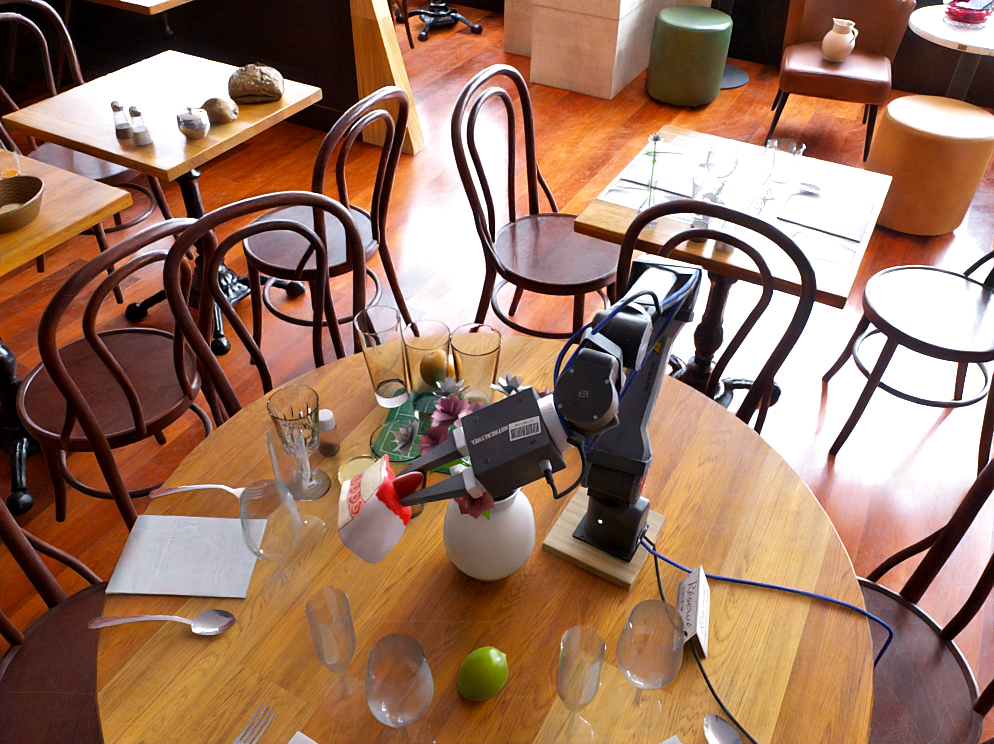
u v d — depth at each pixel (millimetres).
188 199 2643
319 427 1335
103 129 2305
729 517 1293
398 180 3700
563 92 4521
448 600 1166
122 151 2204
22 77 4404
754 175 2188
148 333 2090
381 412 1459
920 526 2242
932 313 2232
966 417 2580
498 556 1114
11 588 2031
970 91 4480
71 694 1357
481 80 2199
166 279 1618
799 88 3827
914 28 3481
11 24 4261
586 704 1053
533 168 2515
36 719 1323
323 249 1786
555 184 3702
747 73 4799
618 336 850
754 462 1385
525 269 2353
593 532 1217
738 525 1281
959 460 2436
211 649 1100
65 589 2032
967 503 1407
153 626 1125
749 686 1076
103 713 1030
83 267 1481
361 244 1817
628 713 1045
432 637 1121
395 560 1217
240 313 2914
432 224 3412
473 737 1017
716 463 1381
